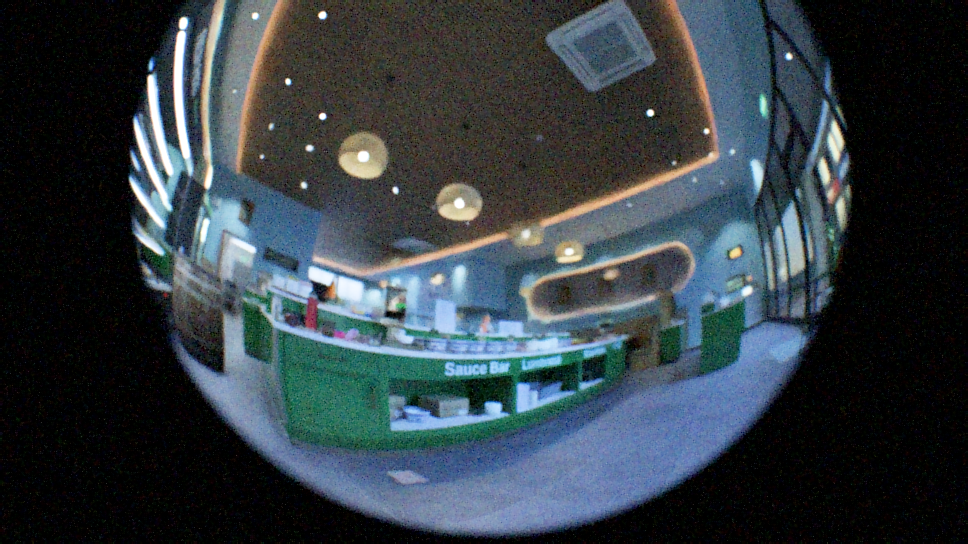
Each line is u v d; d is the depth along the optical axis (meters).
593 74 2.953
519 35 2.653
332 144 4.102
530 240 4.164
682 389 1.771
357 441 0.834
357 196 5.536
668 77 2.889
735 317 2.030
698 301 4.694
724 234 4.835
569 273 7.463
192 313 0.790
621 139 3.946
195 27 0.467
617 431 1.267
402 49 2.771
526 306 7.849
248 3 1.614
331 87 3.122
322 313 1.623
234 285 4.900
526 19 2.465
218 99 2.735
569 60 2.820
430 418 1.445
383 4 2.243
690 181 4.734
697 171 4.432
